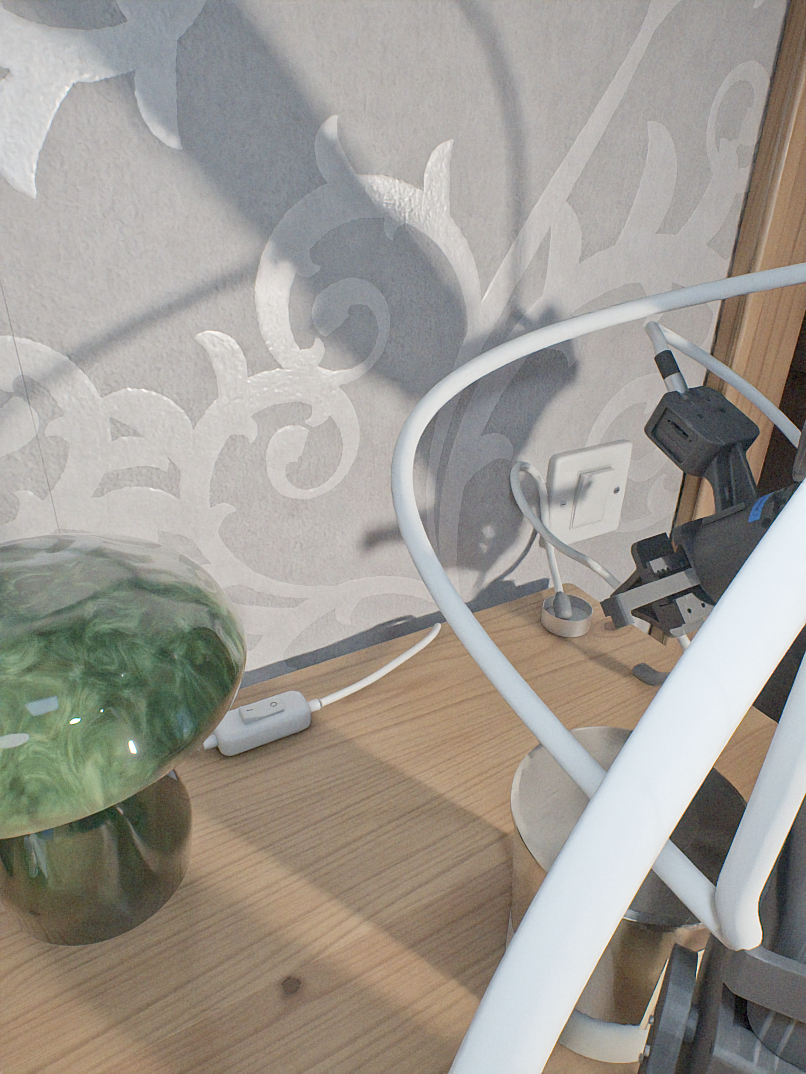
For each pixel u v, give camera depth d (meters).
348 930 0.334
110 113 0.332
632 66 0.460
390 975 0.316
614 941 0.243
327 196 0.398
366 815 0.393
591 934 0.064
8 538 0.390
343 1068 0.283
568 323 0.272
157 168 0.351
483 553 0.581
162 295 0.377
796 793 0.116
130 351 0.381
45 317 0.354
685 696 0.066
